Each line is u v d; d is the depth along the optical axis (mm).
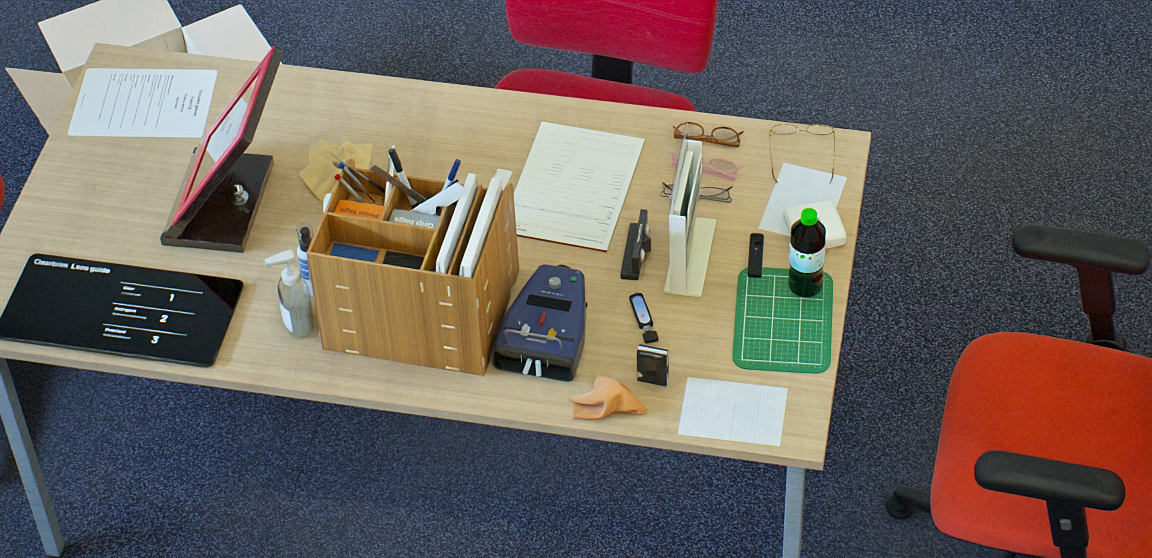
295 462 4953
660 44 5031
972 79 5732
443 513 4849
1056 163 5521
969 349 4521
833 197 4479
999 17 5890
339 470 4935
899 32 5860
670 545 4778
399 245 4145
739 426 4092
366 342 4198
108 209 4505
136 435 5015
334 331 4197
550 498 4869
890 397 5036
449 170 4557
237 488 4908
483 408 4136
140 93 4733
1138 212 5403
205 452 4978
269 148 4613
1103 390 4406
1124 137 5577
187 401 5078
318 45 5881
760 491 4868
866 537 4780
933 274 5283
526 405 4138
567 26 5078
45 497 4670
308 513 4858
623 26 5039
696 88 5735
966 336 5152
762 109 5676
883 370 5089
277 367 4215
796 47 5830
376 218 4148
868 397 5037
